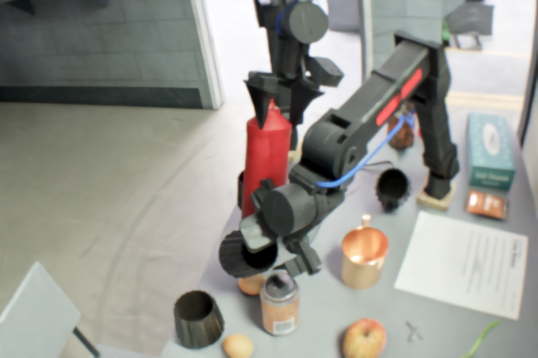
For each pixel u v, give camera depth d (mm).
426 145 747
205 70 2659
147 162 2522
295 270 633
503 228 706
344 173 532
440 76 576
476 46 2505
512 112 1925
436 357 565
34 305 909
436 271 704
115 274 1901
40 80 3374
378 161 1009
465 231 746
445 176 762
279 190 548
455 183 861
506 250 661
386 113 555
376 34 2024
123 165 2556
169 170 2412
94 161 2662
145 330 1619
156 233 2049
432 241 763
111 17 2745
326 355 658
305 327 719
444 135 696
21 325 866
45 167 2742
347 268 736
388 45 2022
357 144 535
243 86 2937
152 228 2083
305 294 779
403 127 976
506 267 632
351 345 606
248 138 765
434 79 578
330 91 2621
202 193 2193
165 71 2800
